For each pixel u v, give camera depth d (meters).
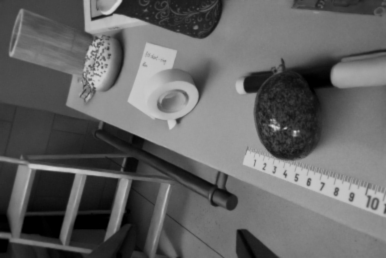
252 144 0.269
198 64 0.352
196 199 1.681
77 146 1.991
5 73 1.584
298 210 1.213
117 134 2.130
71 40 0.614
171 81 0.303
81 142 2.001
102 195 2.145
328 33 0.233
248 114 0.279
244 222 1.404
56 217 1.946
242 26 0.307
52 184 1.945
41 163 1.402
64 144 1.944
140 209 2.102
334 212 0.206
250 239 0.131
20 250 1.639
